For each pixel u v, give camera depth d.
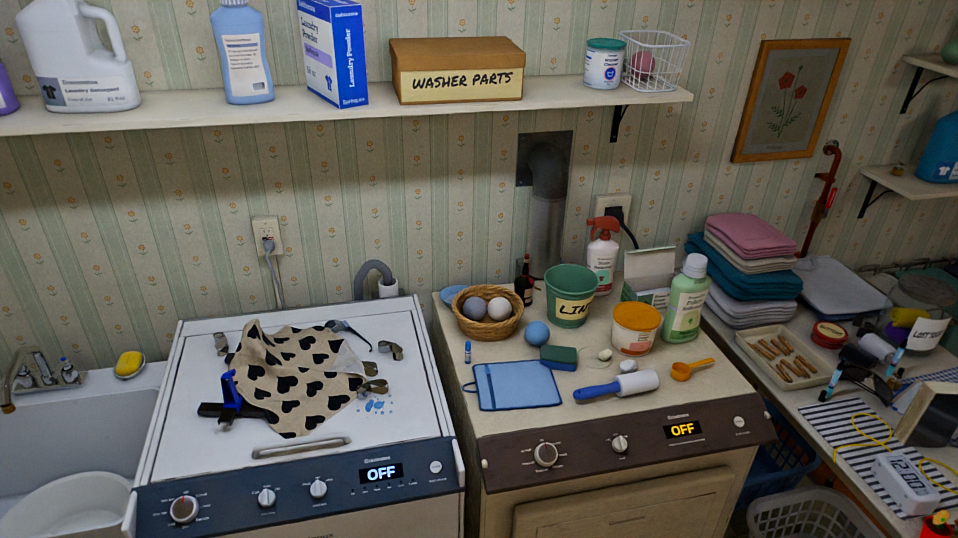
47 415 1.632
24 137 1.509
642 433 1.469
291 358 1.594
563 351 1.634
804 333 1.914
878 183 2.239
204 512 1.271
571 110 1.806
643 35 1.735
